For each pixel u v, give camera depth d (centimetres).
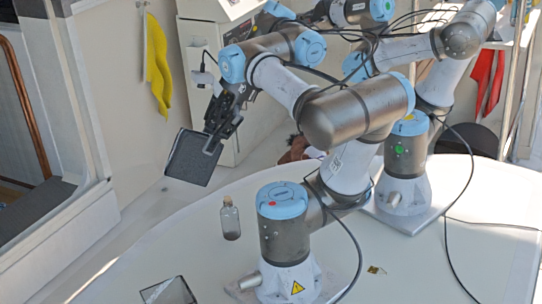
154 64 254.7
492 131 274.9
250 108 284.8
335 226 124.1
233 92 105.9
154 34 252.8
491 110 263.9
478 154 254.2
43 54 216.8
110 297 110.0
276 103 309.1
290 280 100.6
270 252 99.3
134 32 247.1
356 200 101.1
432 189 131.1
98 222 239.8
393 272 110.6
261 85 91.5
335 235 121.4
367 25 124.5
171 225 128.6
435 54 109.1
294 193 97.5
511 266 109.8
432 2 258.3
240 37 266.2
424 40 110.1
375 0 121.1
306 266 101.6
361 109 81.5
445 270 110.0
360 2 124.0
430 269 110.6
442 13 225.8
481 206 126.6
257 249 119.3
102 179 241.4
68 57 215.4
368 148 91.2
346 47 289.3
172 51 272.5
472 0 115.6
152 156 273.5
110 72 238.7
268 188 99.4
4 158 260.5
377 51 115.9
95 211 237.0
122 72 245.0
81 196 230.1
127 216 256.2
